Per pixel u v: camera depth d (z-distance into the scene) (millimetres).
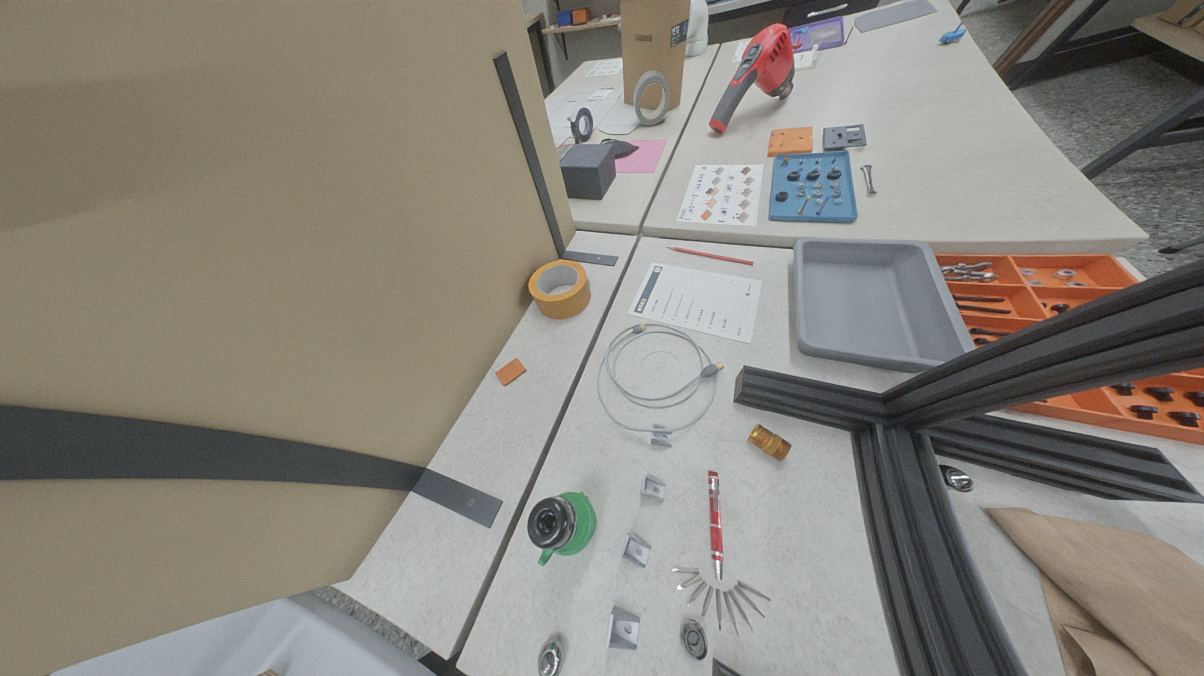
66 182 161
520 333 494
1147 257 1269
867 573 271
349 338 263
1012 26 2533
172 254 182
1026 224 449
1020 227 448
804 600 265
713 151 731
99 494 185
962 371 241
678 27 782
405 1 263
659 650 258
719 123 743
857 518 292
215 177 189
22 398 164
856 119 702
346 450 283
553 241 560
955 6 2980
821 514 296
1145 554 257
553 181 516
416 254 303
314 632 289
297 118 213
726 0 1733
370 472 307
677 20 771
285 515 255
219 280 196
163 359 187
